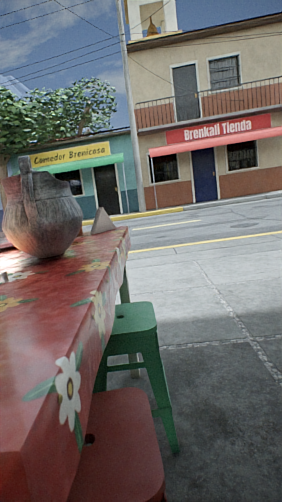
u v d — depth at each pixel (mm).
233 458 997
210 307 2216
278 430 1077
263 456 988
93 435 600
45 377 271
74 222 820
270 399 1230
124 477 498
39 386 258
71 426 278
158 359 1033
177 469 989
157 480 484
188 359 1601
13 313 454
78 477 511
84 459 545
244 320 1936
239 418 1158
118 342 1028
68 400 284
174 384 1416
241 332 1793
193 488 919
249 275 2788
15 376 280
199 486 922
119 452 548
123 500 461
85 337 381
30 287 589
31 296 527
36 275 686
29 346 337
